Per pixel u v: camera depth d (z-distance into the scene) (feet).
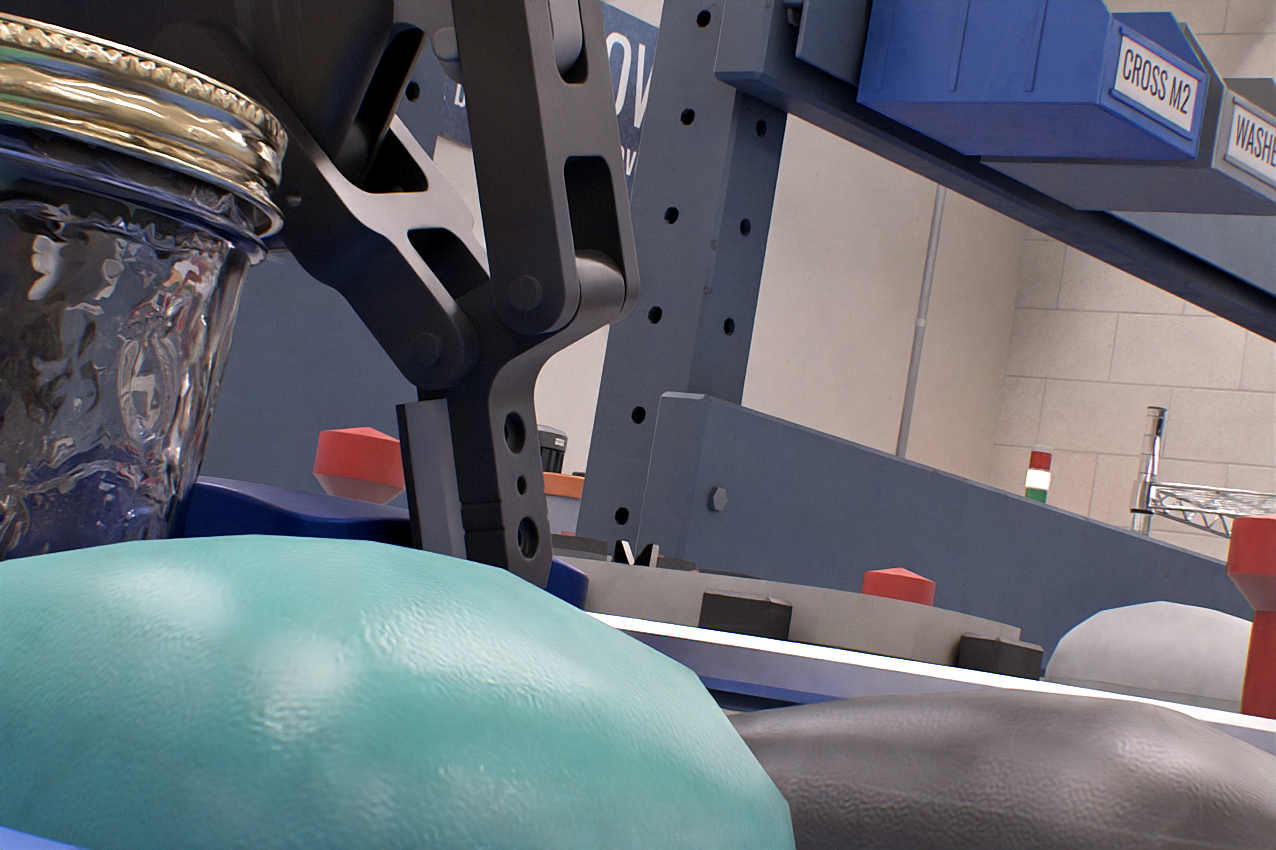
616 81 22.029
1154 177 4.741
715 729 0.719
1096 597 5.407
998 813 0.908
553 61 1.344
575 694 0.679
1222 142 4.614
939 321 25.972
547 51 1.339
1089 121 4.416
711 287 4.559
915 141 4.815
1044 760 0.914
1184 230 5.487
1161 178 4.739
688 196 4.610
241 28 1.402
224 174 1.166
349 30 1.376
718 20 4.639
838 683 1.577
